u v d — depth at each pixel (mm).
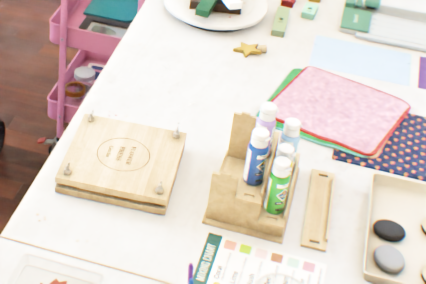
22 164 3046
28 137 3171
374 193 1662
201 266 1488
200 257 1505
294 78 1963
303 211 1616
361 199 1652
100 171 1621
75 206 1596
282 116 1842
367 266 1504
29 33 3758
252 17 2134
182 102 1880
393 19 2199
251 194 1533
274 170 1509
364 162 1737
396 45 2111
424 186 1665
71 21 2997
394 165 1734
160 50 2047
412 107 1909
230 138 1707
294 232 1569
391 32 2146
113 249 1512
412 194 1665
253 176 1540
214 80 1956
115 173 1618
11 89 3411
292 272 1487
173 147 1690
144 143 1696
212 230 1563
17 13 3892
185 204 1615
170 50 2049
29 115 3279
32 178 2988
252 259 1508
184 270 1480
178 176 1679
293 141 1604
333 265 1507
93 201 1609
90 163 1638
